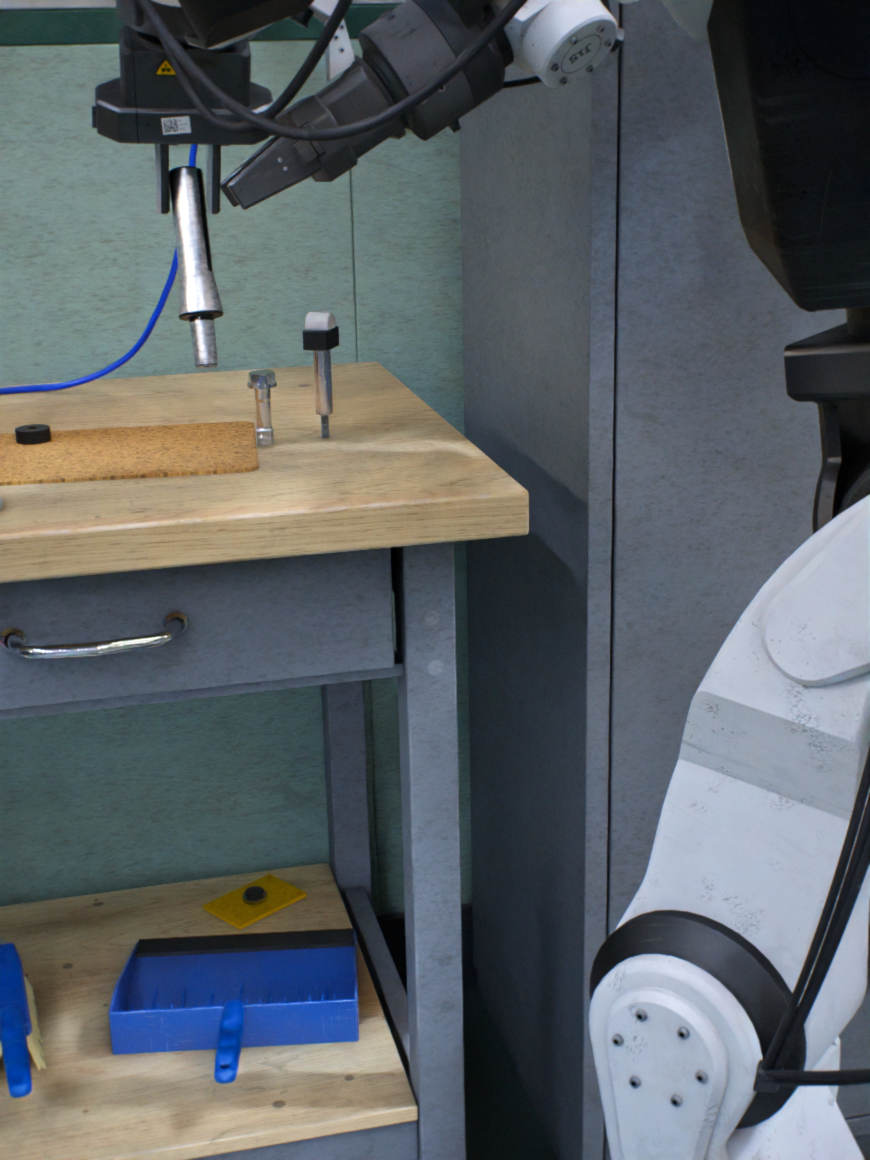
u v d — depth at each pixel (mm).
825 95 715
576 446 1439
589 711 1487
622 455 1416
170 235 1723
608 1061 965
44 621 1241
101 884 1936
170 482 1292
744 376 1421
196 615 1269
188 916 1805
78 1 1630
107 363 1748
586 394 1397
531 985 1784
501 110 1573
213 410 1559
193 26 738
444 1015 1442
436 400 1850
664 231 1362
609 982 956
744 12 719
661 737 1514
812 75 714
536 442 1563
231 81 1044
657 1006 928
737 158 779
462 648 1954
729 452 1440
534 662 1645
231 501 1232
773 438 1446
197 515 1196
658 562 1457
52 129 1662
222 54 1031
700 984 919
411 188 1769
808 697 839
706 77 1330
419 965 1420
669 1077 937
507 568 1716
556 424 1493
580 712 1504
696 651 1494
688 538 1456
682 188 1354
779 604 824
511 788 1789
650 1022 934
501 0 1089
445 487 1257
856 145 717
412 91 1082
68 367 1740
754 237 793
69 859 1916
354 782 1850
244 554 1204
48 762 1873
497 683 1806
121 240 1712
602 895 1552
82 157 1677
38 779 1876
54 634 1246
